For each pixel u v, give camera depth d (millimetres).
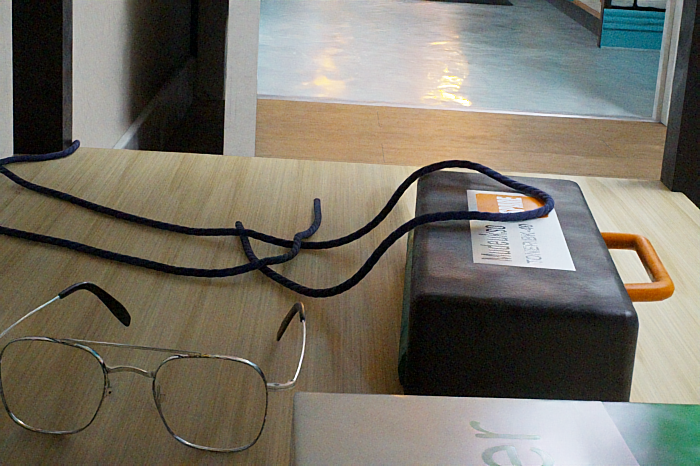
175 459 540
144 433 562
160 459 539
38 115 1042
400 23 4254
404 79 3144
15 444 544
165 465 534
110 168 1022
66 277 758
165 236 851
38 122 1044
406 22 4292
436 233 685
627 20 3924
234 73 1783
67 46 1046
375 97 2876
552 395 592
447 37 3977
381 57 3478
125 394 601
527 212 718
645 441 463
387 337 695
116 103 1809
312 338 686
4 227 830
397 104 2792
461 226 702
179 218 895
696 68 1036
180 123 2469
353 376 639
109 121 1760
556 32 4282
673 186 1062
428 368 593
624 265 852
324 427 457
